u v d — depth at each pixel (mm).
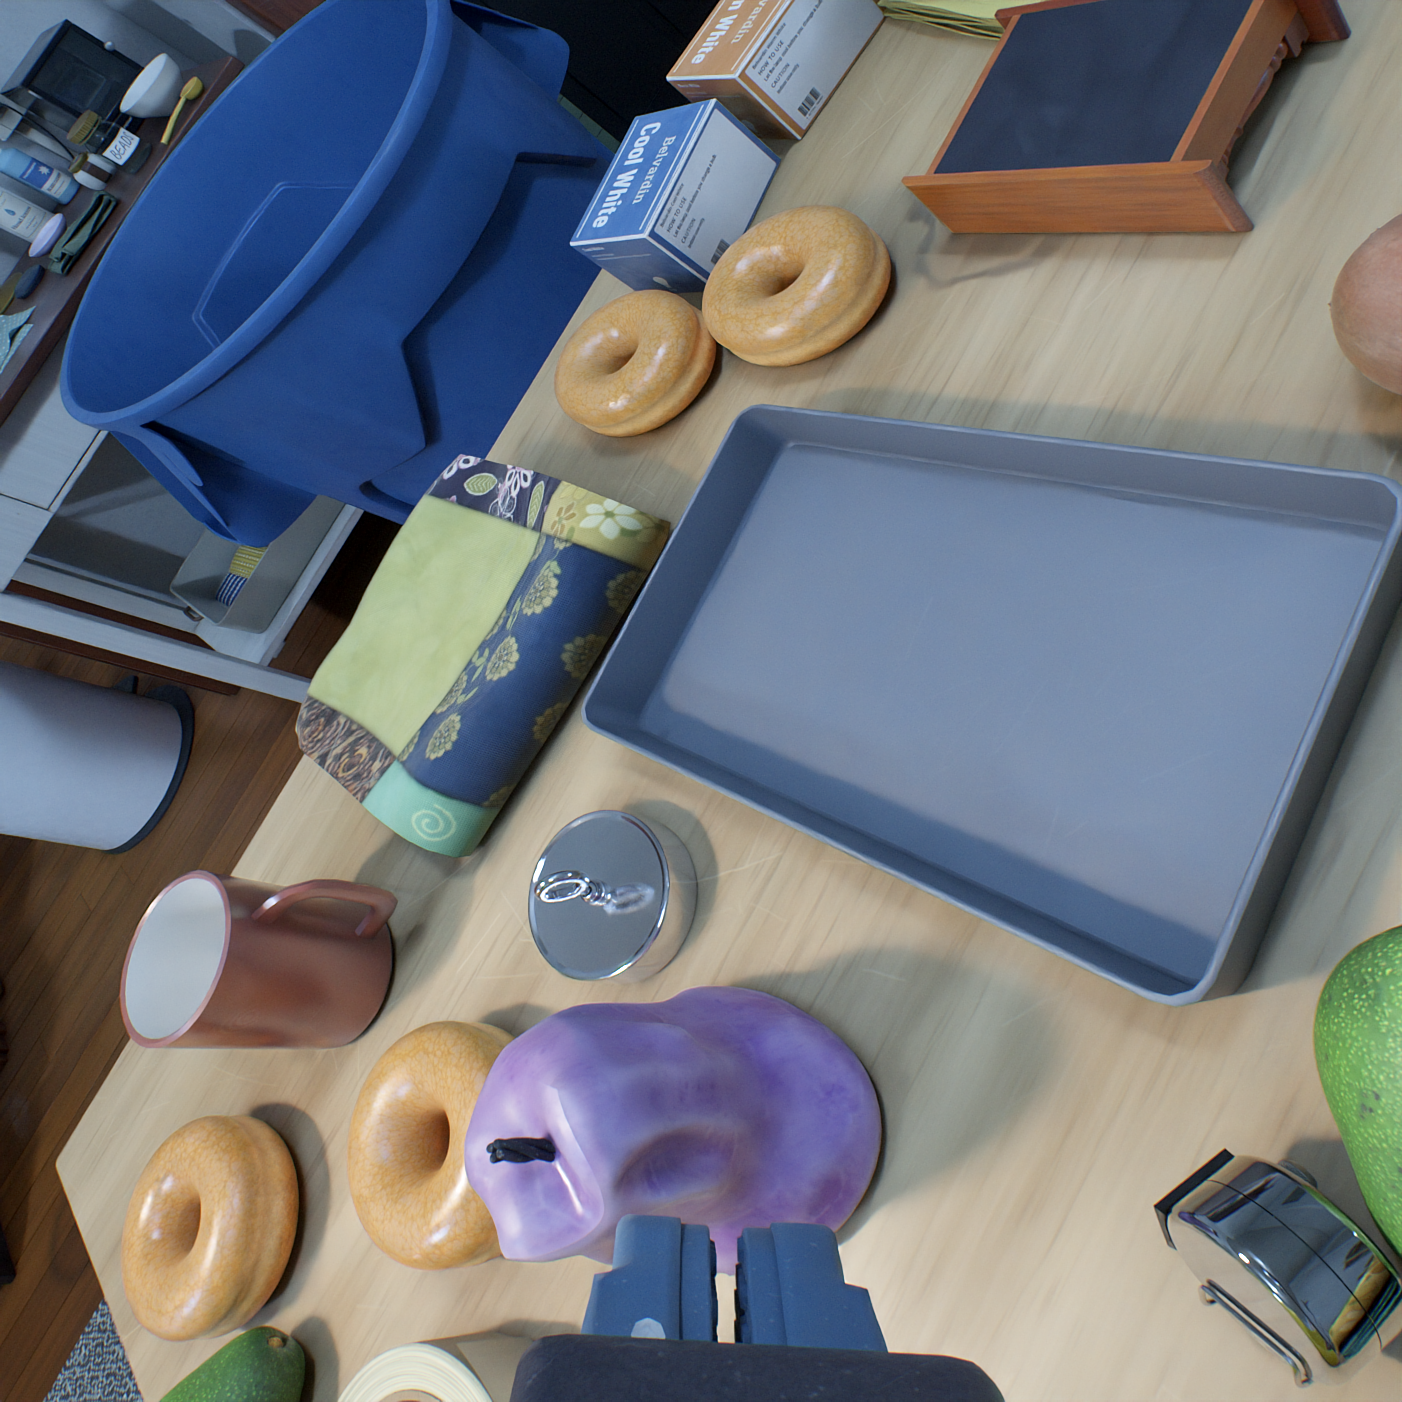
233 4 1617
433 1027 456
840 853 415
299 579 1917
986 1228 329
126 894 2139
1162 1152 311
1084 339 452
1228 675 354
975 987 362
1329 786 326
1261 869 297
